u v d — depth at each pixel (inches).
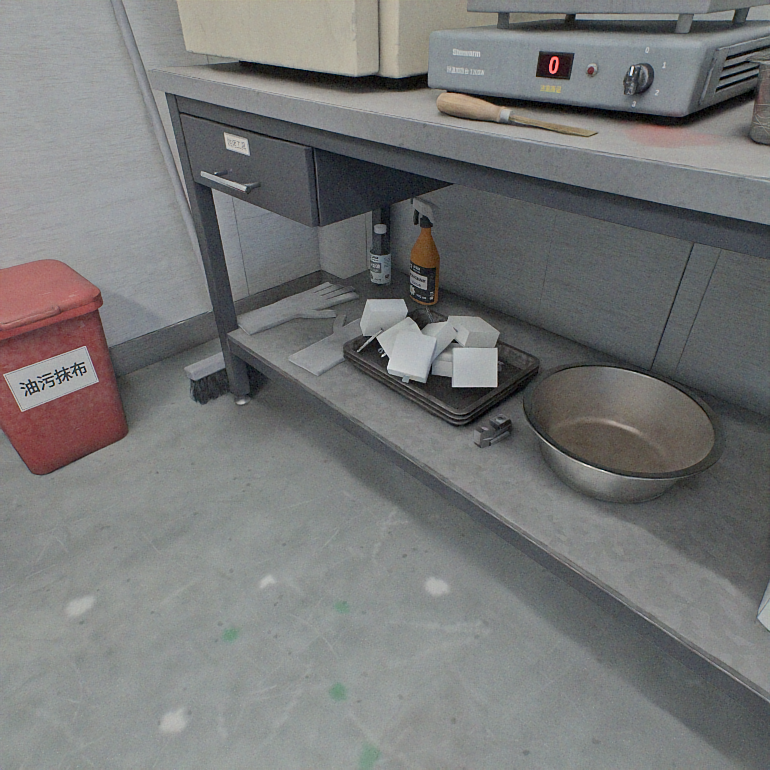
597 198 22.53
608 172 21.14
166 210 60.76
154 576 42.82
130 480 51.18
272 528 46.45
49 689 36.21
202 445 55.02
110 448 54.78
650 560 32.84
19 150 49.71
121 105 53.74
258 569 43.20
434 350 44.32
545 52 25.99
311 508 48.20
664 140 22.41
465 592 41.44
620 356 51.45
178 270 64.58
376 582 42.16
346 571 42.97
